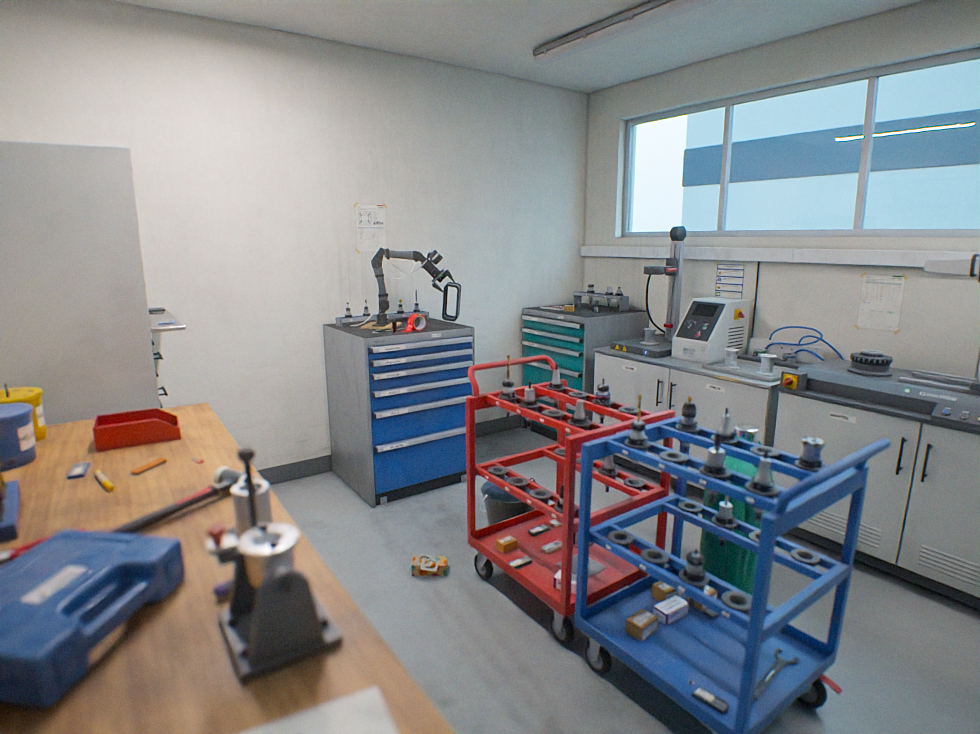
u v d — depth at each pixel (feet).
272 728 2.262
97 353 6.835
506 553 8.000
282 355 11.308
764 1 8.877
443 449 11.329
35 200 6.216
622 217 14.642
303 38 10.480
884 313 9.710
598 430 6.420
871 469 8.116
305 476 12.027
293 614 2.614
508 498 10.168
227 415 10.882
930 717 5.702
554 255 15.015
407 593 8.009
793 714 5.824
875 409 7.953
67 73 8.535
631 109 13.659
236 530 3.677
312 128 10.876
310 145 10.912
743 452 5.739
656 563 5.593
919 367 9.365
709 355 10.888
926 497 7.559
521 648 6.899
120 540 3.206
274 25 9.952
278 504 4.289
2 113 8.162
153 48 9.139
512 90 13.370
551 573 7.504
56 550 3.093
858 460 4.550
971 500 7.125
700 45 10.995
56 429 5.985
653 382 11.285
